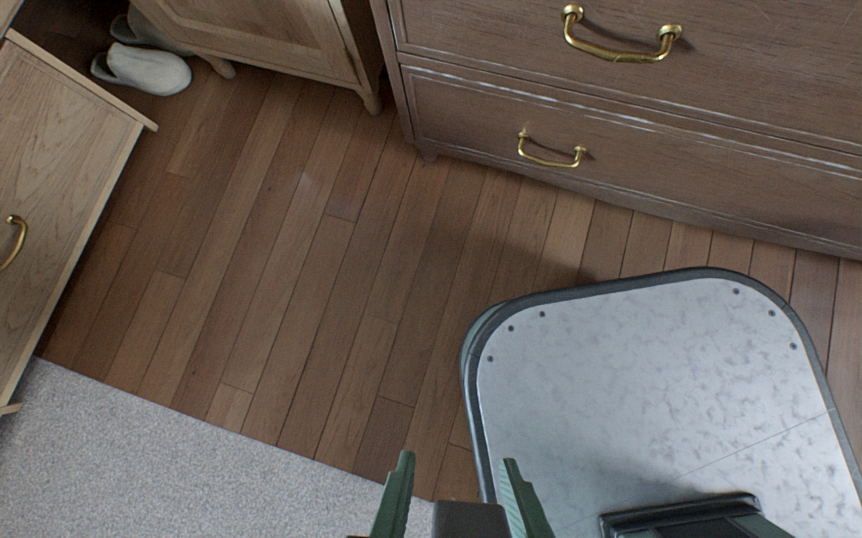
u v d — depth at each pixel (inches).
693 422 15.14
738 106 13.61
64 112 24.27
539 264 27.02
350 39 20.76
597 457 15.10
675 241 26.73
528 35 13.35
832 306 25.22
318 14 19.57
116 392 26.87
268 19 21.29
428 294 27.07
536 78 15.37
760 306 15.87
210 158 30.37
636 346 15.85
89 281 28.90
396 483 8.02
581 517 14.72
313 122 30.45
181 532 24.72
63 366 27.68
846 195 16.69
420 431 25.26
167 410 26.44
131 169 30.62
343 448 25.34
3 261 23.41
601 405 15.48
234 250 28.68
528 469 15.17
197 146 30.67
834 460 14.57
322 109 30.64
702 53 11.95
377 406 25.75
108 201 30.16
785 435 14.85
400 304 27.05
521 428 15.49
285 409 26.08
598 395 15.56
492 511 5.32
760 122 14.00
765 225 21.38
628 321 16.08
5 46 20.66
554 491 14.96
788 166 15.97
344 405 25.90
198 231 29.16
